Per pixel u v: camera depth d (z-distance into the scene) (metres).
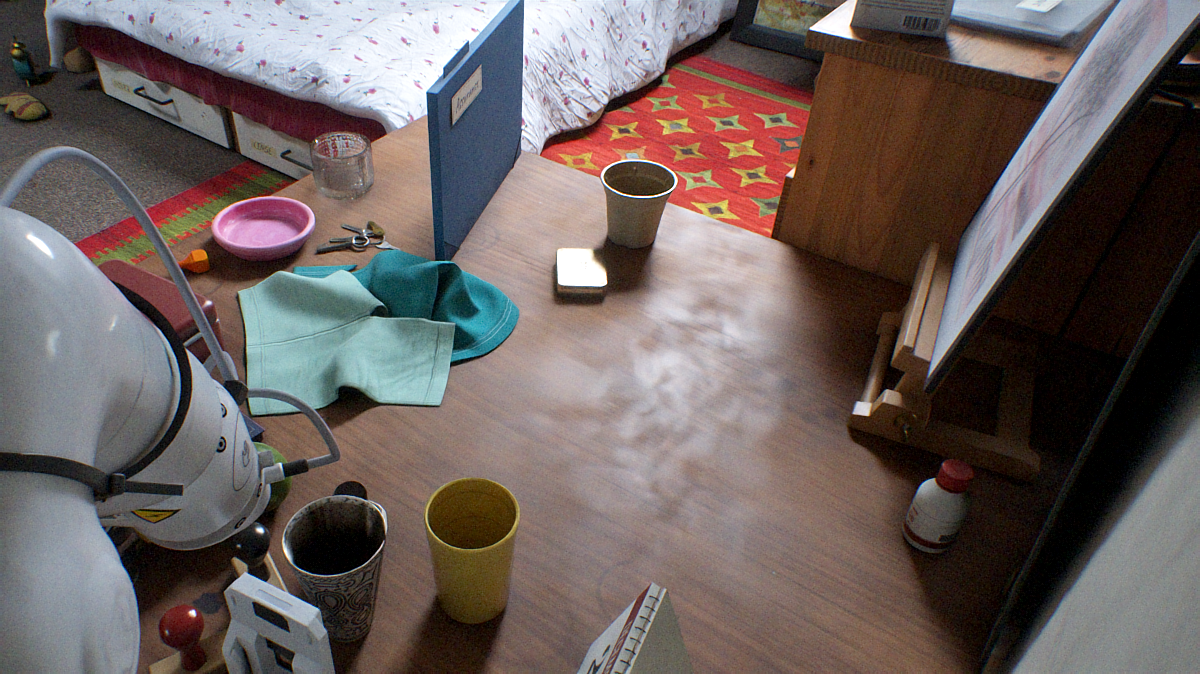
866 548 0.816
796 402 0.958
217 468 0.456
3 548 0.223
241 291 1.088
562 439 0.913
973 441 0.885
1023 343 0.999
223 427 0.462
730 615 0.762
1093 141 0.667
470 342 1.014
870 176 1.115
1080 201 0.995
